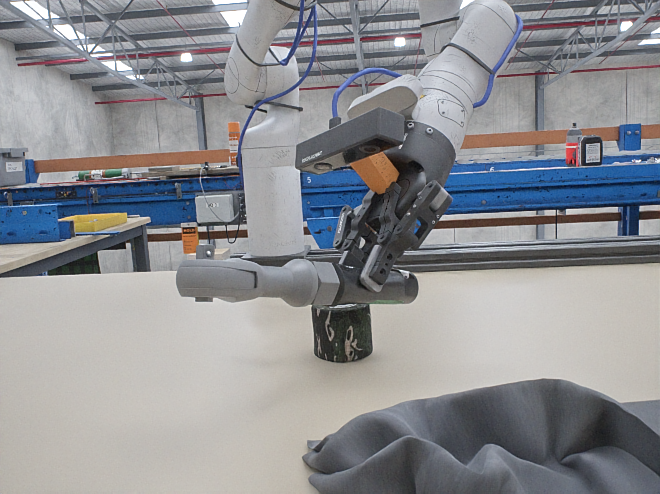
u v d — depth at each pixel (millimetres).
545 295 791
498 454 346
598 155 2360
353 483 339
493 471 322
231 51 948
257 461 411
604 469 347
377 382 535
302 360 602
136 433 463
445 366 564
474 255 962
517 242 1018
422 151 577
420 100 610
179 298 892
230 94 969
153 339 699
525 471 353
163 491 380
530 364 556
